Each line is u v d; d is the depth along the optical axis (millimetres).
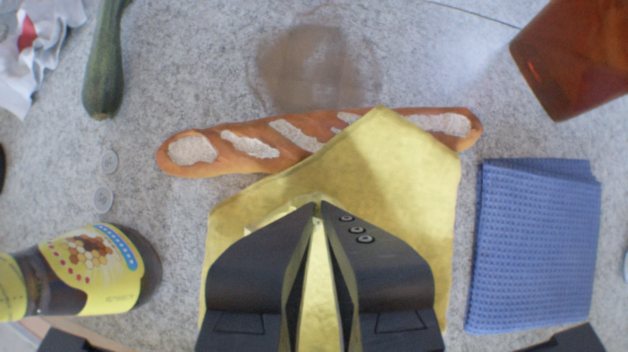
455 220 223
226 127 211
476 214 219
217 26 248
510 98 234
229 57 244
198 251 224
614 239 214
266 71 241
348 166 211
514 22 245
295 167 207
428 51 241
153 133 237
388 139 194
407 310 69
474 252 215
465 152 229
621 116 230
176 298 219
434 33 243
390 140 194
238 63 243
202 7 252
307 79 239
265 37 245
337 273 113
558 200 213
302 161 205
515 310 202
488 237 210
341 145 199
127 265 176
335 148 200
